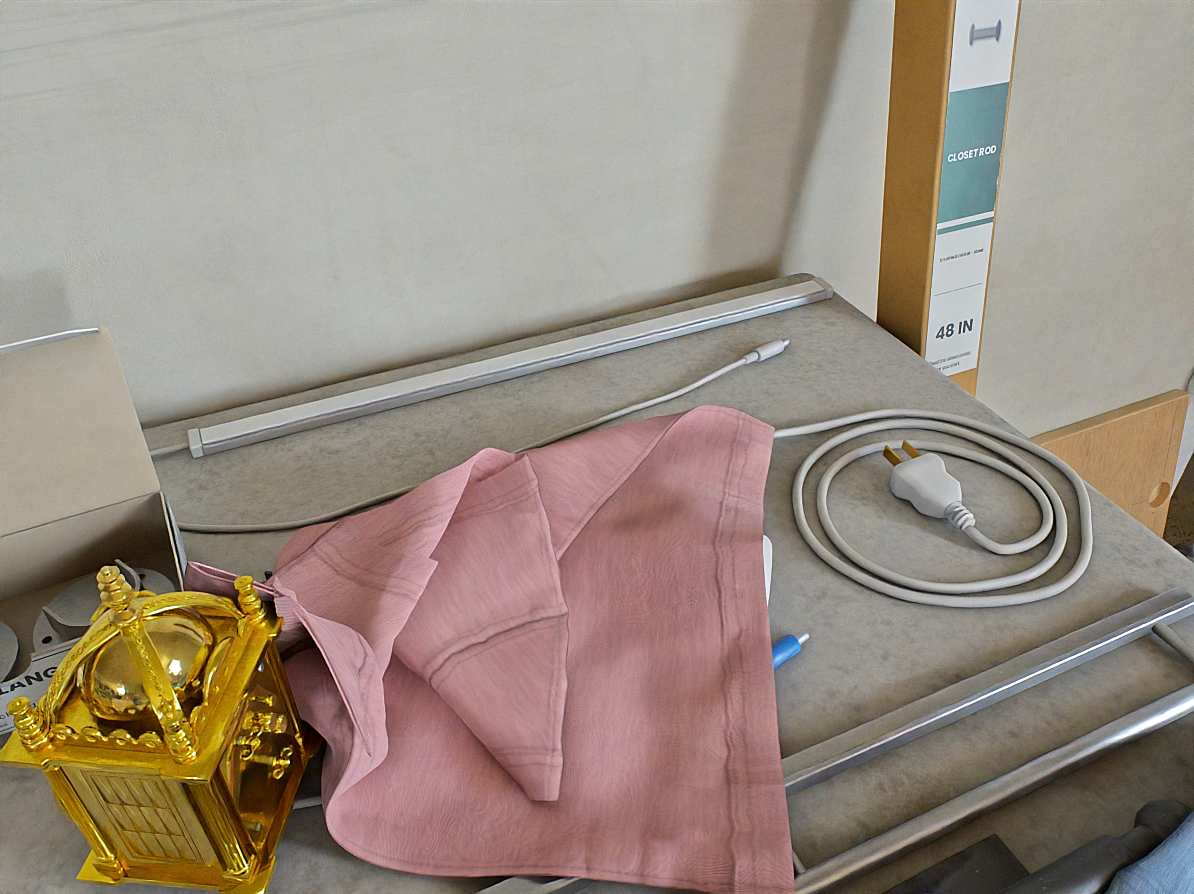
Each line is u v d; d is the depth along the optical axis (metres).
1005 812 0.377
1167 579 0.475
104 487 0.465
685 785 0.377
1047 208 0.847
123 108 0.500
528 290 0.669
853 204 0.749
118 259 0.542
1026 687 0.422
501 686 0.406
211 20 0.493
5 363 0.450
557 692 0.407
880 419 0.581
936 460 0.519
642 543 0.455
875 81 0.690
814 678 0.429
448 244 0.623
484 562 0.454
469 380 0.605
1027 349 0.956
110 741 0.299
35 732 0.298
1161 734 0.404
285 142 0.543
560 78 0.590
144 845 0.336
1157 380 1.096
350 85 0.540
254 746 0.328
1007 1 0.568
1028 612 0.458
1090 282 0.936
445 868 0.357
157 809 0.320
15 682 0.397
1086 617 0.456
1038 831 0.370
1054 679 0.427
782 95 0.664
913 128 0.607
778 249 0.744
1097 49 0.763
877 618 0.456
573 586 0.463
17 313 0.536
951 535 0.501
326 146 0.554
